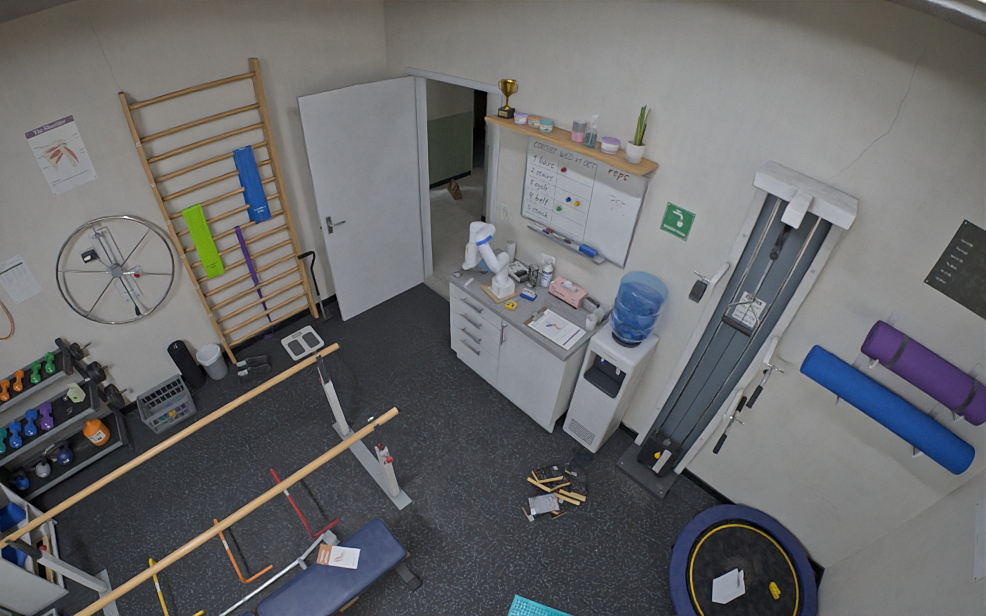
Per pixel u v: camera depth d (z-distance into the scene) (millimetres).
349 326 3721
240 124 2515
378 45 2915
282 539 2265
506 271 2602
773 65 1306
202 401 2988
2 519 1607
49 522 1987
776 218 1550
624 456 2765
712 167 1707
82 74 1643
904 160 1095
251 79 2402
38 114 1561
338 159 2877
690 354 2177
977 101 819
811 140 1333
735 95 1477
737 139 1562
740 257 1756
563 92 2095
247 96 2446
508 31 2135
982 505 1048
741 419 2161
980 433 1144
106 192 2066
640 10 1576
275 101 2607
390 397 3153
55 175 1782
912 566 1272
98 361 2476
